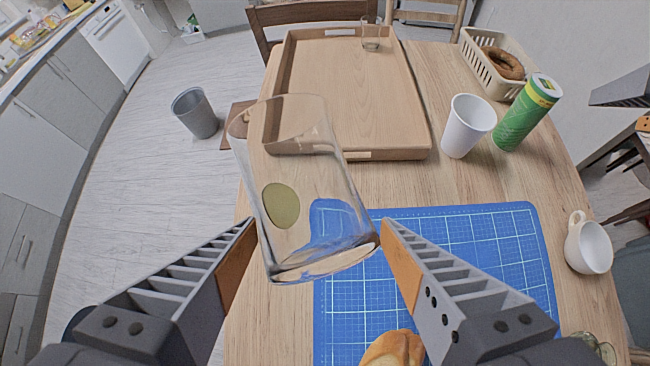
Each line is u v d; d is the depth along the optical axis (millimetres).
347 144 464
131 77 1884
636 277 701
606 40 663
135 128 1620
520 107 350
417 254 98
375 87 532
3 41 830
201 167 1378
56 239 1127
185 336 53
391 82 539
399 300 338
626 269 760
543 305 301
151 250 1153
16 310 735
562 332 275
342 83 544
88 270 1096
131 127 1634
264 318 339
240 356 311
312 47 625
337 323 329
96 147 1538
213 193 1292
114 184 1383
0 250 709
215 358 900
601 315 271
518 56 520
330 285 356
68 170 1226
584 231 322
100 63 1419
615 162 1117
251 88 1664
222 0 1715
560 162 425
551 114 1154
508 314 53
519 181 412
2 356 591
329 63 583
